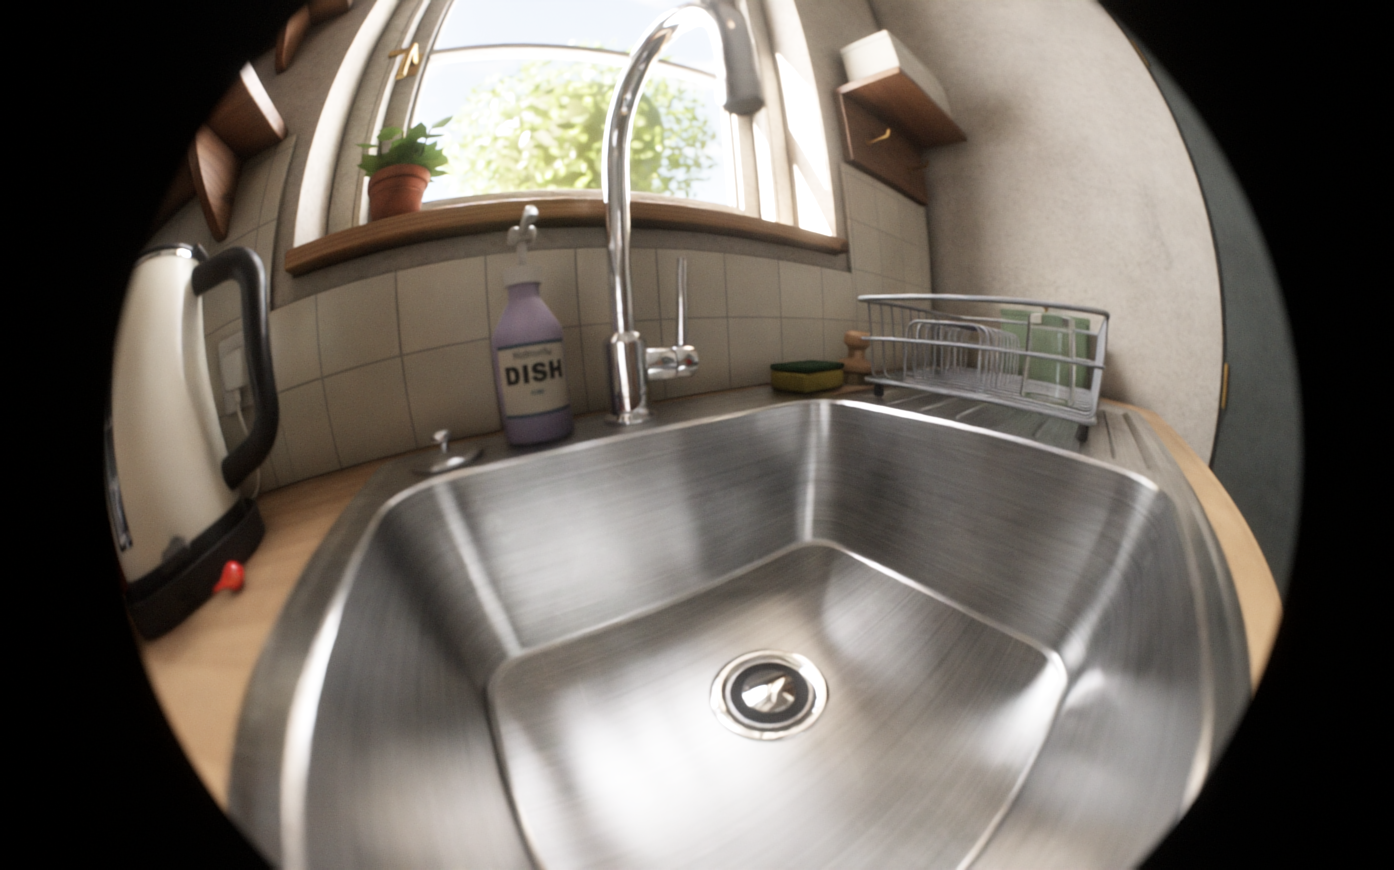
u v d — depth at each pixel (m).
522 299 0.263
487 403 0.348
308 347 0.216
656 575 0.339
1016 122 0.395
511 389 0.270
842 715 0.209
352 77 0.127
